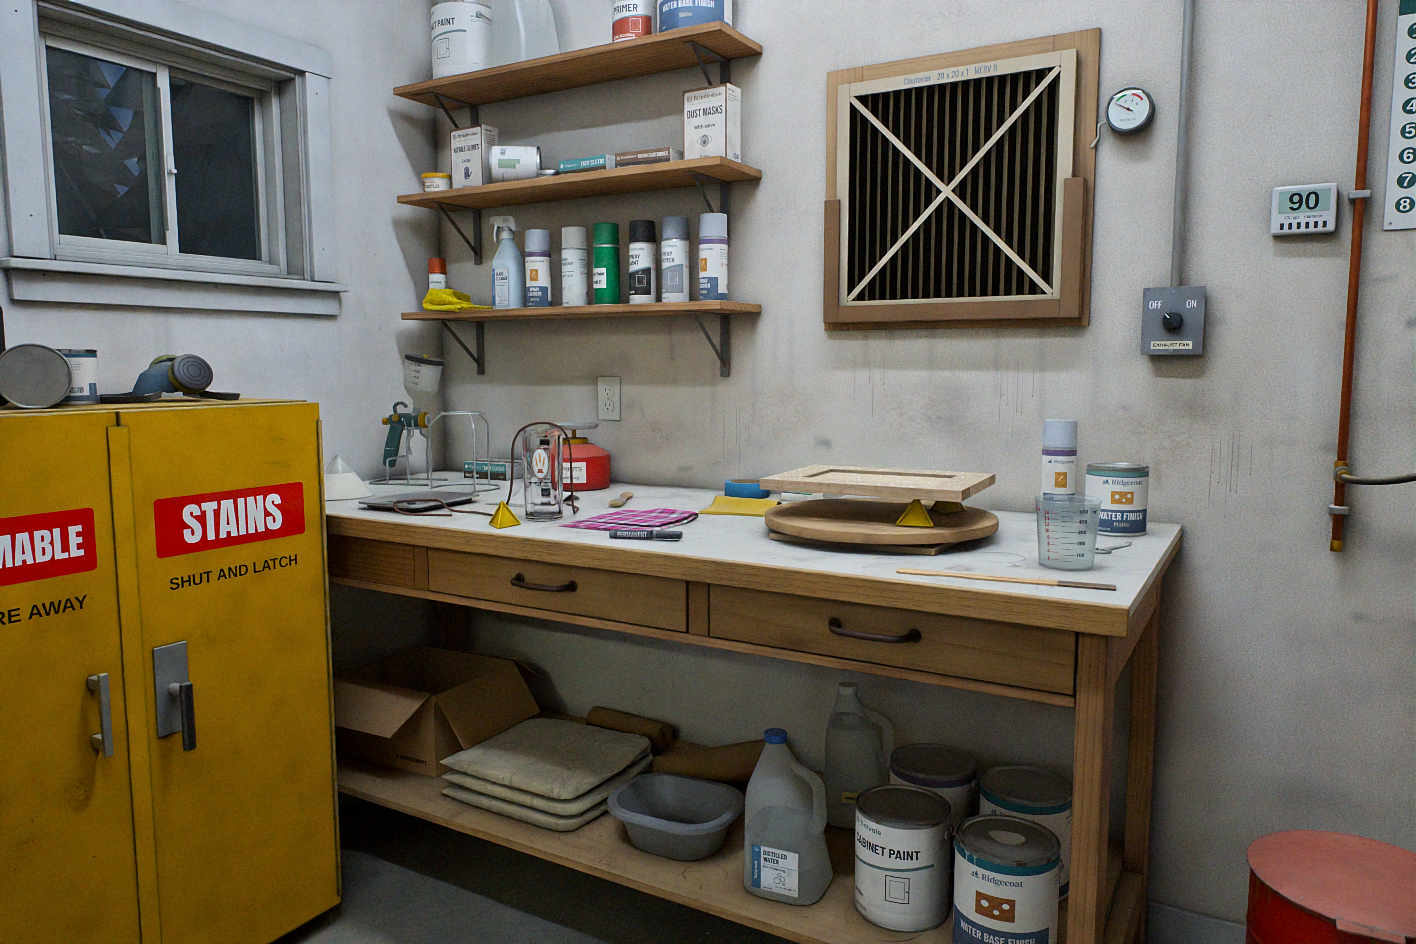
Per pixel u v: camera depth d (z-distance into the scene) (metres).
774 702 2.399
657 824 1.890
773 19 2.235
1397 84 1.663
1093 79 1.895
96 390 1.779
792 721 2.378
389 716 2.244
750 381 2.351
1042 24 1.944
